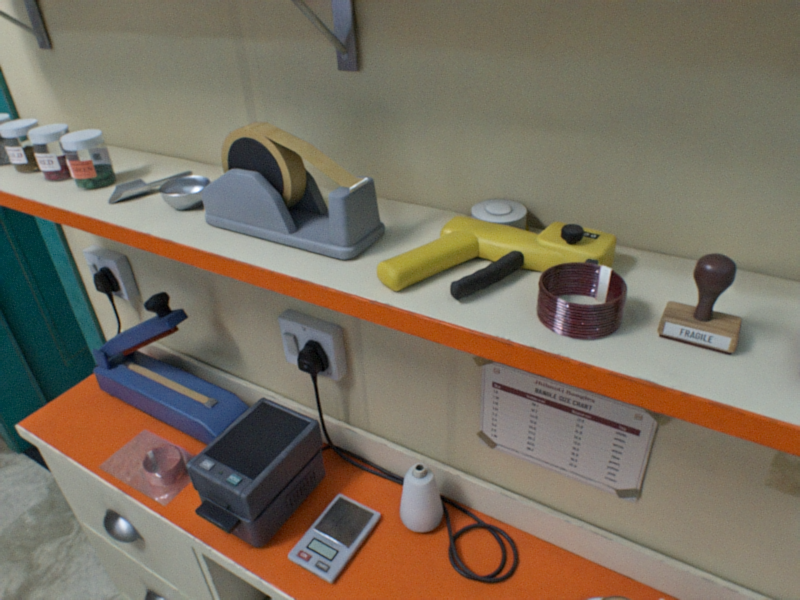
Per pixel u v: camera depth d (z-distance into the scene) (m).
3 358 2.110
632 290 0.497
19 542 1.920
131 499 0.926
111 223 0.670
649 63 0.479
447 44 0.562
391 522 0.868
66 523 1.976
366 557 0.822
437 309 0.488
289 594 0.781
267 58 0.684
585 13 0.486
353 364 0.883
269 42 0.671
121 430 1.058
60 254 1.196
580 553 0.802
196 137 0.817
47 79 0.937
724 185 0.495
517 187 0.598
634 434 0.668
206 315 1.035
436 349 0.775
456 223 0.564
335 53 0.632
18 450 2.246
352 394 0.922
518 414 0.749
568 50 0.507
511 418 0.759
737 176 0.486
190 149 0.836
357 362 0.876
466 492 0.868
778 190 0.475
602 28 0.485
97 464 0.991
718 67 0.455
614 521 0.759
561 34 0.504
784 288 0.488
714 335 0.416
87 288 1.234
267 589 0.799
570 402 0.695
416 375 0.821
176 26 0.734
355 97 0.647
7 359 2.123
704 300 0.416
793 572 0.651
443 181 0.641
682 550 0.722
